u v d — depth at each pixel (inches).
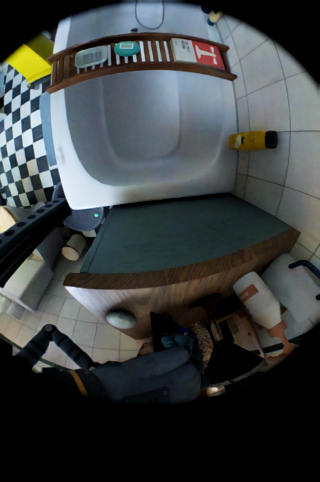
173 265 6.80
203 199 16.67
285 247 6.40
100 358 10.70
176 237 9.42
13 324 10.04
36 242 15.96
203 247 7.90
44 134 26.63
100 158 20.57
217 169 15.40
